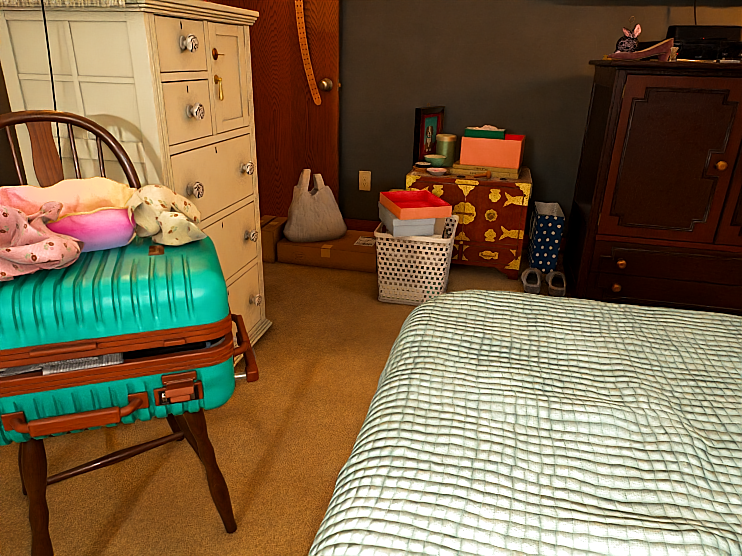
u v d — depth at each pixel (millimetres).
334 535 446
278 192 3224
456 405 599
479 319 800
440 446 535
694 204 2166
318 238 2819
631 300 2362
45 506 997
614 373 670
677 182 2151
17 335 786
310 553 459
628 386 637
